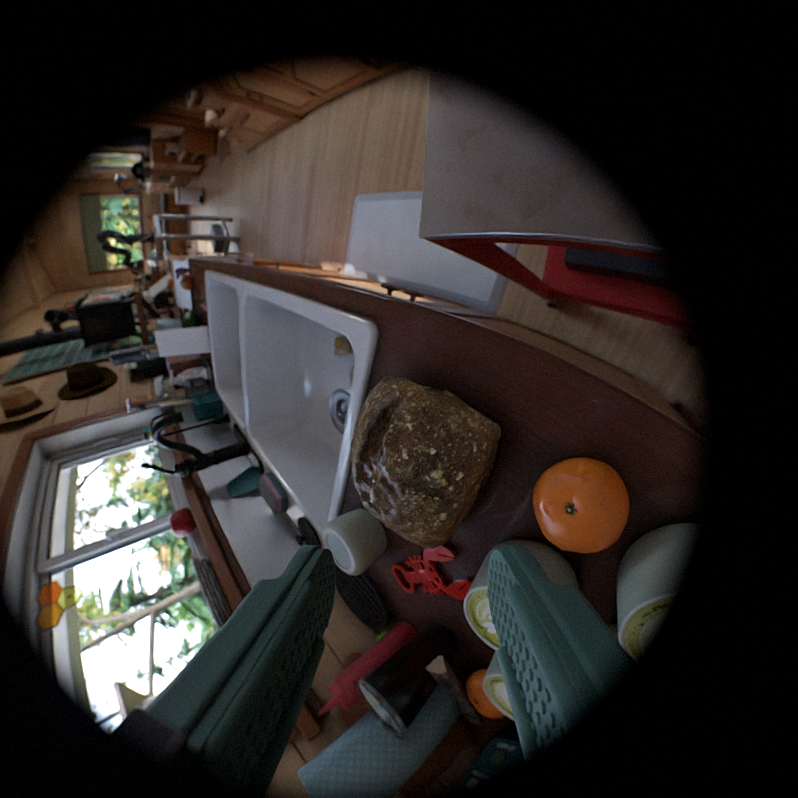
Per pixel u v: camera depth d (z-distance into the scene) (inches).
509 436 8.18
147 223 175.06
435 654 11.57
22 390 33.04
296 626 2.15
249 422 30.72
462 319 8.67
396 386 9.33
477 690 9.91
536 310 31.47
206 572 21.41
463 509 8.68
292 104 45.19
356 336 12.21
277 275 17.05
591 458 6.20
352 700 11.99
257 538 26.57
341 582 21.13
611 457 5.73
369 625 19.40
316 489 26.13
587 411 6.05
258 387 28.79
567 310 28.21
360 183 46.68
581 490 5.33
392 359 11.39
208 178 115.38
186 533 26.56
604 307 20.08
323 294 13.80
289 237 72.11
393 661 11.57
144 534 28.87
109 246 76.37
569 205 5.78
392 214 43.64
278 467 28.05
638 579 4.20
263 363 27.51
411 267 44.77
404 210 41.45
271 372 28.70
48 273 143.36
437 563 12.48
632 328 22.50
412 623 15.64
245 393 28.41
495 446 8.07
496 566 2.84
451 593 11.67
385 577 16.70
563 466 6.02
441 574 12.43
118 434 40.49
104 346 61.12
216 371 38.63
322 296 13.91
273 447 30.51
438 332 9.25
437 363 9.68
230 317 35.32
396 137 36.53
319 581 3.13
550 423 6.99
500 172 6.91
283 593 2.49
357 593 19.56
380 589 17.67
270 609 2.25
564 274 21.78
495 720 11.22
